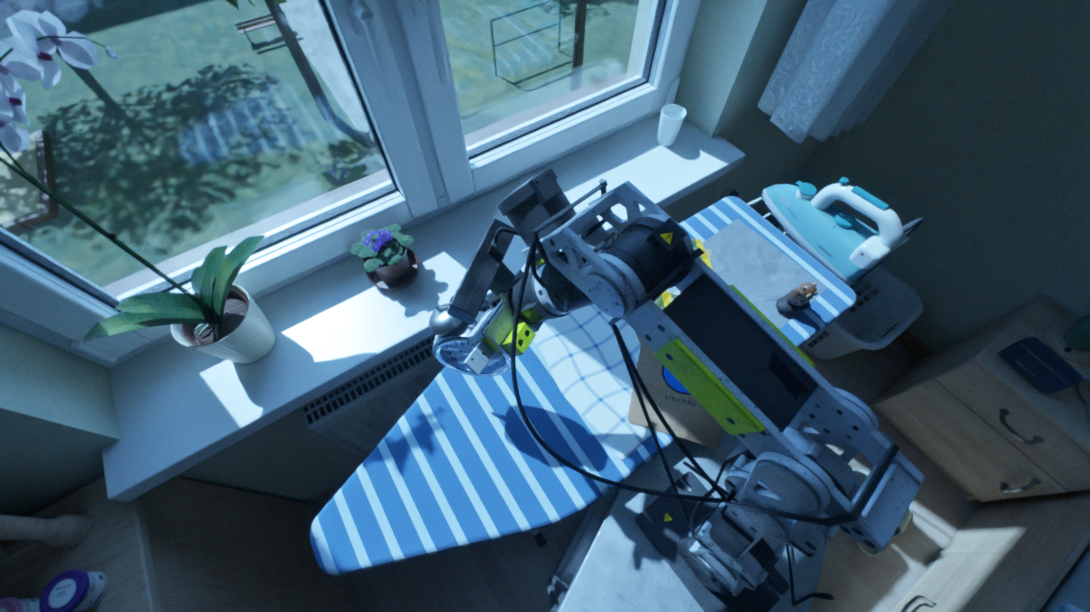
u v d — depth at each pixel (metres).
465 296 0.423
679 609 0.620
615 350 0.783
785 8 0.894
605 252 0.309
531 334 0.449
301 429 1.045
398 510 0.649
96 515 0.718
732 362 0.294
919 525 1.418
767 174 1.568
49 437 0.648
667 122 1.048
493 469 0.679
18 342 0.649
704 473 0.366
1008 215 1.282
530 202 0.365
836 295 0.842
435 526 0.638
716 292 0.312
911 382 1.470
